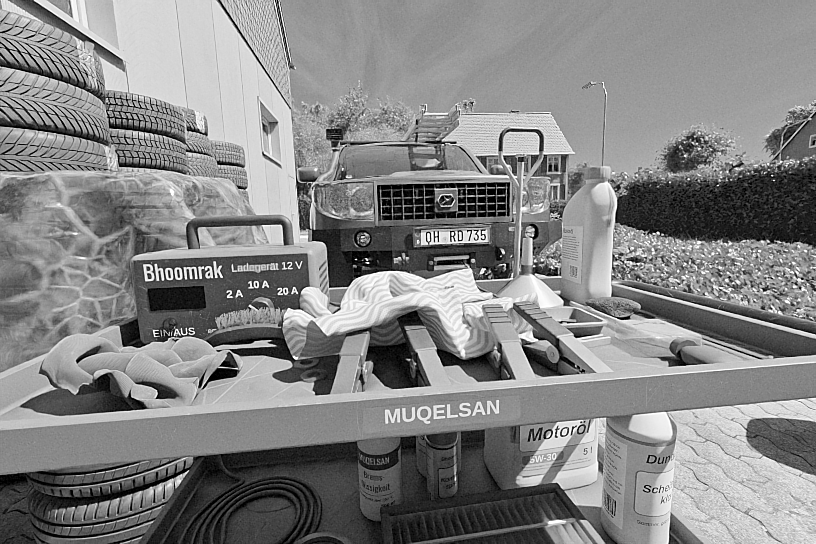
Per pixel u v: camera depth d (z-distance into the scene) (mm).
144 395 299
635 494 498
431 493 575
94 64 1528
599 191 594
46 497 988
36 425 243
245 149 5637
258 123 6435
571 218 645
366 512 583
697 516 1103
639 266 4608
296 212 9721
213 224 539
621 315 536
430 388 277
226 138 4852
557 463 618
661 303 540
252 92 6162
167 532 569
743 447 1409
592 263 613
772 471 1278
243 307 487
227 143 3219
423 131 4314
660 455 482
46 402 340
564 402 282
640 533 502
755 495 1176
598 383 283
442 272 2719
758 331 407
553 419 283
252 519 590
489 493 566
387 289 513
